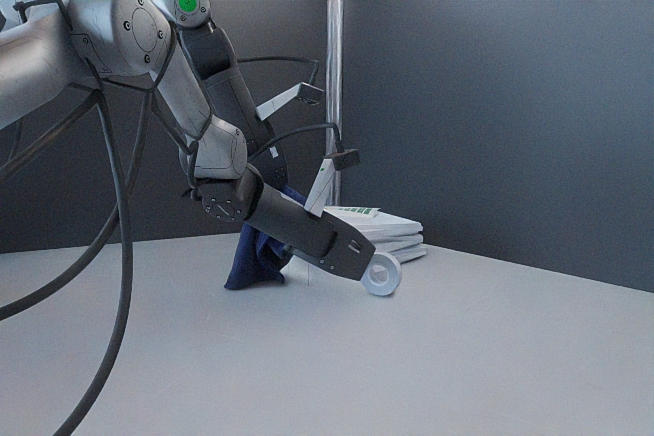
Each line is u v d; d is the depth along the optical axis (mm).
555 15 866
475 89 1032
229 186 561
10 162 265
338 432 358
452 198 1110
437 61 1121
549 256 908
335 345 528
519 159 950
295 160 1442
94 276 830
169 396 410
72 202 1091
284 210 618
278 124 1391
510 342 542
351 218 991
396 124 1261
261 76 1340
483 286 789
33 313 627
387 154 1302
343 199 1502
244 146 564
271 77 1359
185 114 473
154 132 1182
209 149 516
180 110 468
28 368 462
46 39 282
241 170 559
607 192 808
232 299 700
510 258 984
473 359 494
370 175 1373
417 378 449
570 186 864
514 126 955
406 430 362
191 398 407
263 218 609
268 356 496
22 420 370
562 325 601
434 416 382
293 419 375
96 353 500
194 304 674
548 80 886
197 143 484
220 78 683
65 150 1070
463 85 1059
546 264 915
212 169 533
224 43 674
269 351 510
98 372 267
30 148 279
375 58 1319
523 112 936
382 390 425
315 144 1479
